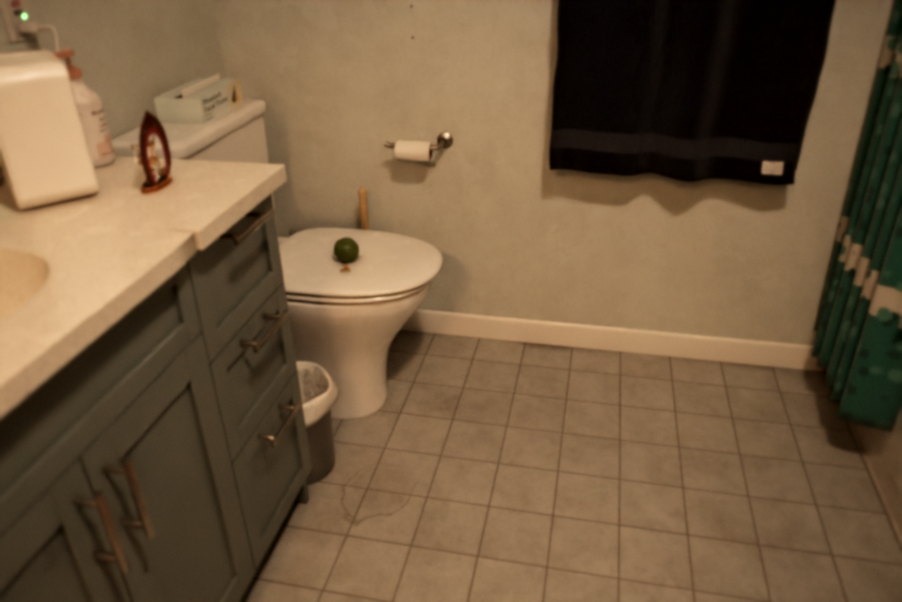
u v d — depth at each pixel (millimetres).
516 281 2221
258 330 1324
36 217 1098
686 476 1760
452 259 2231
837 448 1839
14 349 764
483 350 2276
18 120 1052
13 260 1006
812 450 1834
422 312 2344
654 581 1489
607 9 1696
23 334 792
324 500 1711
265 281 1334
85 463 884
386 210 2197
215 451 1204
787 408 1988
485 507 1682
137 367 976
